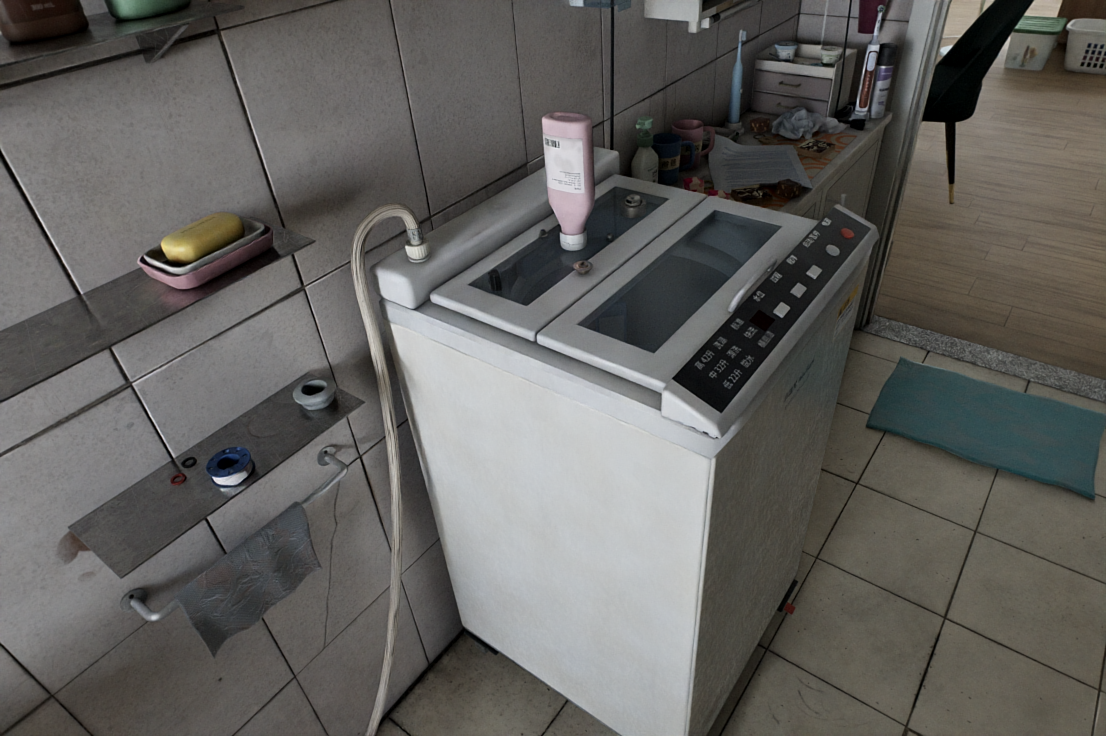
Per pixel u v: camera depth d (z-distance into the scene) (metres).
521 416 0.970
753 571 1.183
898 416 2.150
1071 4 4.756
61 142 0.706
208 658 1.077
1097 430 2.050
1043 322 2.490
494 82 1.167
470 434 1.082
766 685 1.527
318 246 0.993
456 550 1.353
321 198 0.972
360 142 0.993
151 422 0.881
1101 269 2.734
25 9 0.588
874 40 1.751
